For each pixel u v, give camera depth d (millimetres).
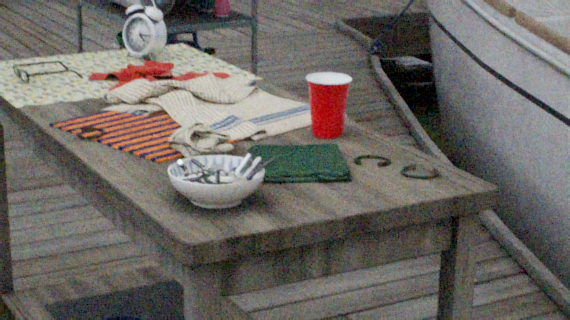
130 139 2280
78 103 2562
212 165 1945
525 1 5342
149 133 2322
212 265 1816
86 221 4284
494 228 4165
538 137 4742
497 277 3829
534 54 4667
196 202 1920
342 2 9108
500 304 3619
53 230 4188
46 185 4675
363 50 7331
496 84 5203
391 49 8348
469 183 2057
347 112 5853
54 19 8251
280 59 7035
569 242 4599
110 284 3133
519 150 4987
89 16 8388
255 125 2329
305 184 2039
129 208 1955
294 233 1844
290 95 2656
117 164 2135
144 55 2983
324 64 6922
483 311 3568
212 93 2542
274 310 3557
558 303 3592
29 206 4429
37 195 4557
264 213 1892
